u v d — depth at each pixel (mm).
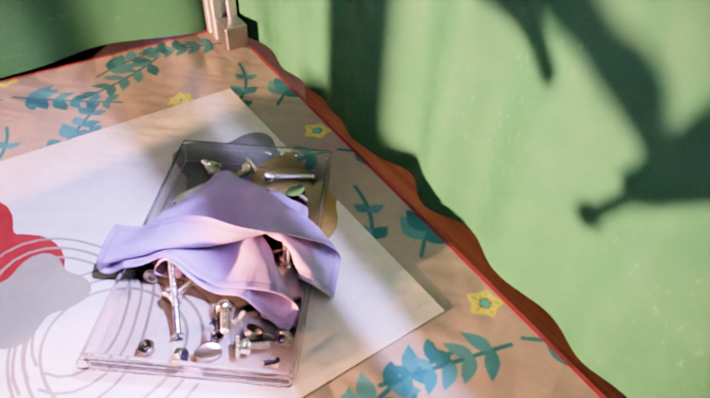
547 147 450
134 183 649
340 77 713
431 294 550
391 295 545
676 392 432
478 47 484
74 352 491
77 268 558
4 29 769
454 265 577
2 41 776
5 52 786
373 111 665
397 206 637
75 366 482
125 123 730
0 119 731
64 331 506
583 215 453
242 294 507
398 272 566
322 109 1389
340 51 689
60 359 486
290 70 830
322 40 726
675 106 353
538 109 446
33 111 746
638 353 448
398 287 553
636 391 466
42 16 792
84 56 2493
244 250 541
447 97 534
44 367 480
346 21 651
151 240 535
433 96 560
